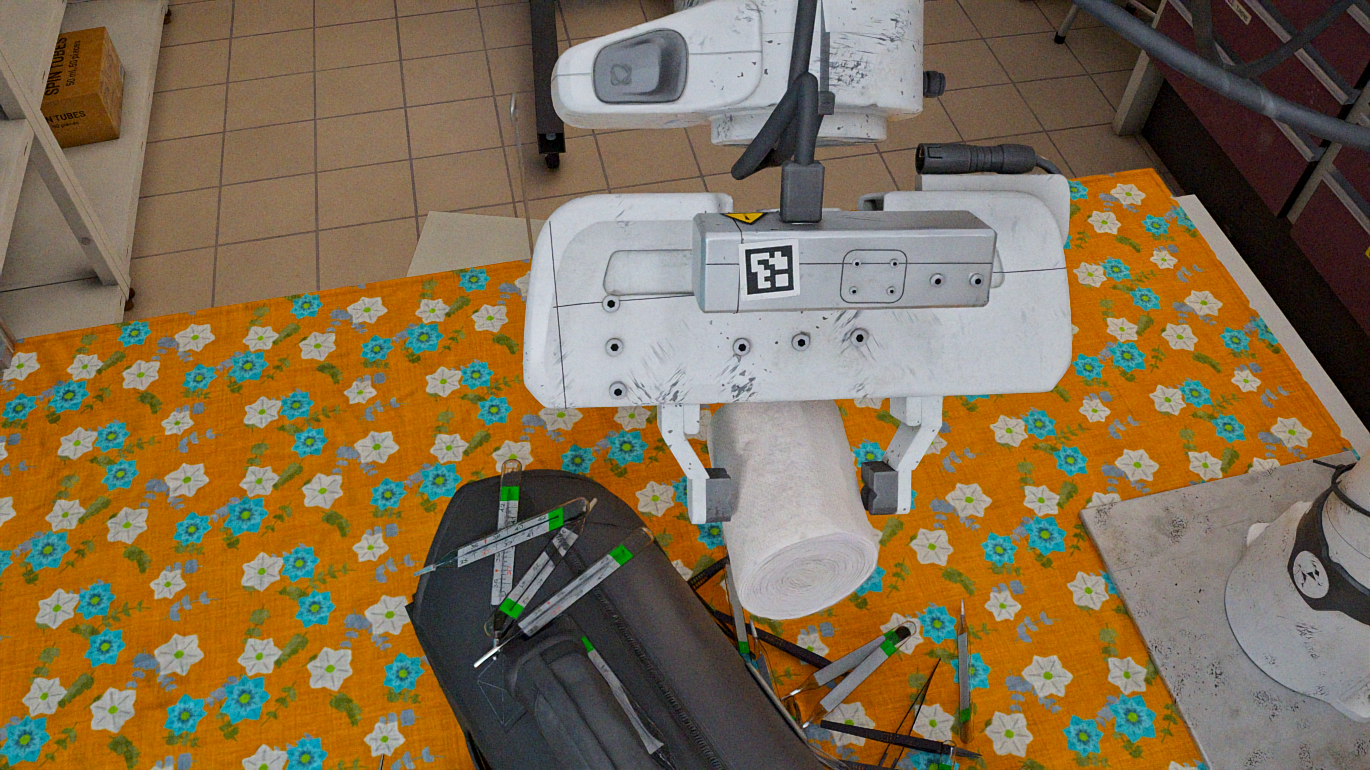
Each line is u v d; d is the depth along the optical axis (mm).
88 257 1957
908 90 356
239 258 2179
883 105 349
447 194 2309
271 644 874
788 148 354
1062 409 1045
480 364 1060
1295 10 1844
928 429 396
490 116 2473
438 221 2255
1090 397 1055
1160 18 2222
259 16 2702
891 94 350
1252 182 2035
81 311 1980
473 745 669
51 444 988
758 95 344
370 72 2566
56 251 2074
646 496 972
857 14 339
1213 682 865
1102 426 1033
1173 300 1138
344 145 2400
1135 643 895
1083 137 2487
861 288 322
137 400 1022
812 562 392
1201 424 1038
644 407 1033
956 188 391
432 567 625
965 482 990
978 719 852
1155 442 1023
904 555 942
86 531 933
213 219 2247
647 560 660
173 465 978
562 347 368
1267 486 984
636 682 574
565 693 521
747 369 377
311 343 1071
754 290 318
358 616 892
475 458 992
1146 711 858
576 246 360
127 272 2081
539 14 2473
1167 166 2424
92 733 823
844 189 2351
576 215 356
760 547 384
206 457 984
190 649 869
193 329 1078
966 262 322
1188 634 891
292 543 932
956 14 2781
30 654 861
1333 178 1825
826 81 340
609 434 1013
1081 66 2660
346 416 1017
